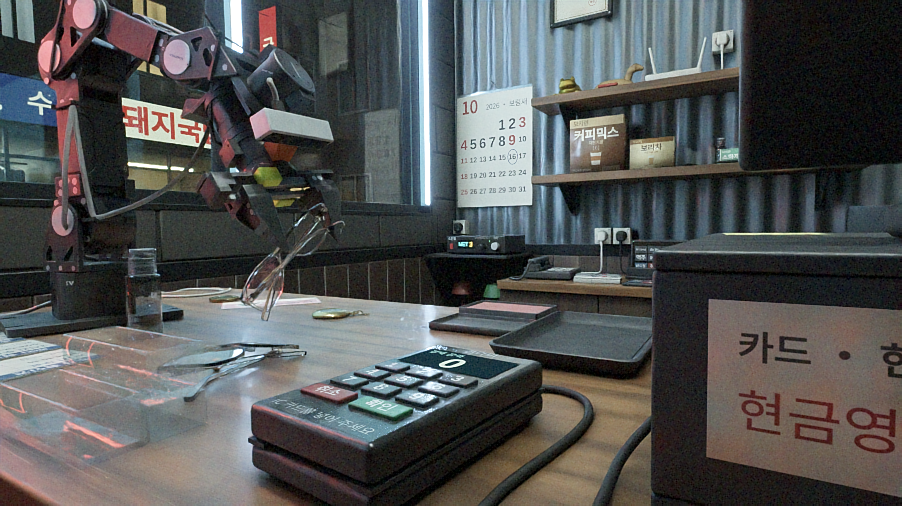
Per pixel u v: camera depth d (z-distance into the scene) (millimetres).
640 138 1872
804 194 1636
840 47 294
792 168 343
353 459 198
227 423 309
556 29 2027
